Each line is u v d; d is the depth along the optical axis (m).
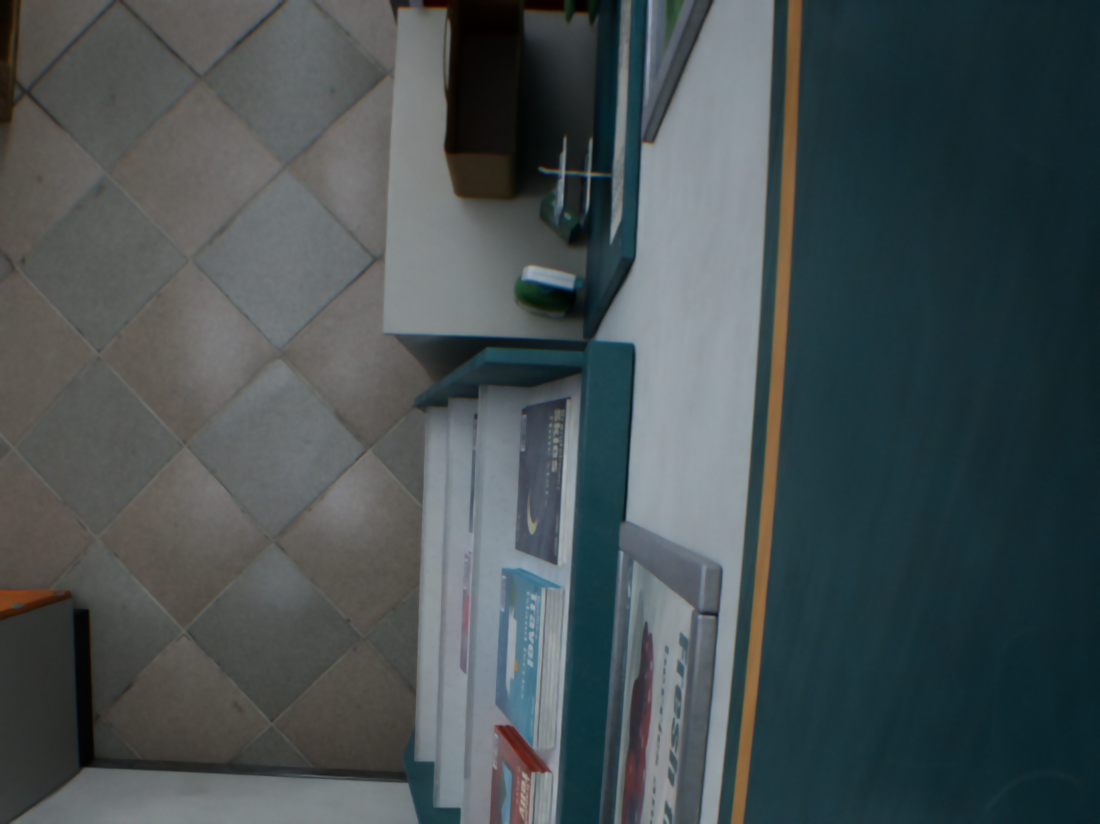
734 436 0.608
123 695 3.012
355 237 2.655
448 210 1.913
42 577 2.924
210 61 2.523
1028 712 0.212
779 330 0.436
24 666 2.546
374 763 3.044
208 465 2.829
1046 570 0.205
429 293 1.959
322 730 3.022
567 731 1.289
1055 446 0.200
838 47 0.337
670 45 0.810
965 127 0.235
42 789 2.702
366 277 2.682
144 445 2.817
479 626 1.744
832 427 0.359
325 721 3.015
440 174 1.894
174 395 2.779
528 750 1.641
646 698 0.942
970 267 0.238
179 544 2.890
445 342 2.139
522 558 1.723
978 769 0.236
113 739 3.048
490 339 2.059
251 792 2.832
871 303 0.314
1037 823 0.207
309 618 2.937
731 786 0.512
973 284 0.237
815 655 0.376
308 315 2.713
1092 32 0.173
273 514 2.862
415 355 2.417
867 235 0.316
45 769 2.714
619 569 1.144
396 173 1.896
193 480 2.841
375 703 2.997
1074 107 0.182
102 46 2.511
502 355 1.283
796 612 0.404
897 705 0.292
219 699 3.007
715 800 0.629
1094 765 0.185
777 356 0.440
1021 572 0.216
